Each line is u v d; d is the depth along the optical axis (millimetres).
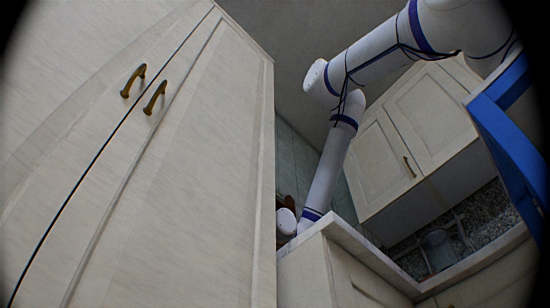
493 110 376
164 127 581
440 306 727
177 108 648
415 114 1469
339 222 576
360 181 1617
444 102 1326
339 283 521
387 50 669
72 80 453
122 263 363
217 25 1178
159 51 713
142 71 589
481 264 666
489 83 398
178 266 426
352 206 2021
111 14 642
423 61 1578
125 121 499
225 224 552
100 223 368
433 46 569
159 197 469
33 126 357
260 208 670
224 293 462
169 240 439
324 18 1929
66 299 289
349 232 587
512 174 470
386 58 702
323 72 969
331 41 2031
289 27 1979
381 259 647
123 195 427
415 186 1280
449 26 506
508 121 347
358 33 1983
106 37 583
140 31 699
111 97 503
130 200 429
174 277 411
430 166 1242
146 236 412
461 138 1157
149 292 370
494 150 437
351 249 621
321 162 1059
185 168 554
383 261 652
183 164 556
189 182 541
